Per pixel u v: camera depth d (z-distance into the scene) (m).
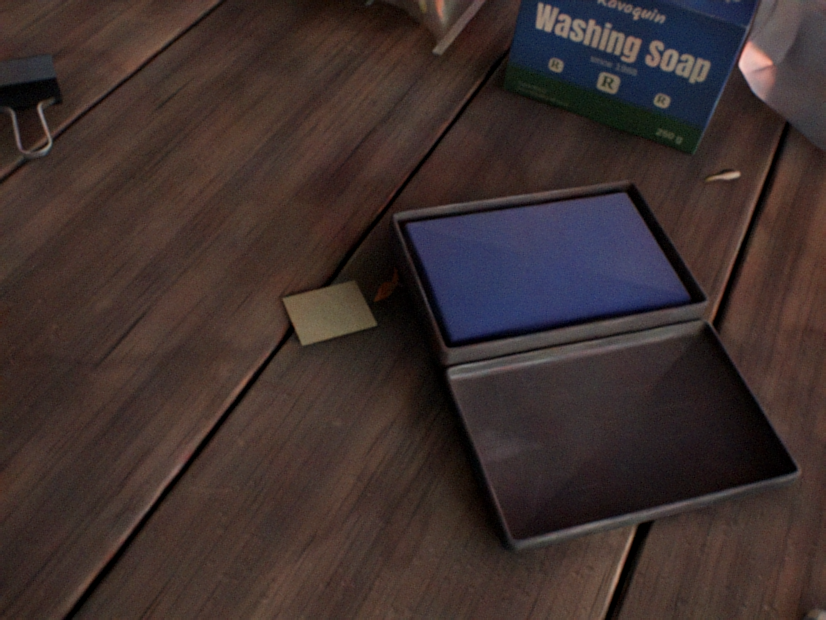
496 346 0.327
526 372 0.335
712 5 0.385
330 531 0.292
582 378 0.335
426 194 0.396
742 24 0.378
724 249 0.393
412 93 0.441
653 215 0.377
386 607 0.278
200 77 0.432
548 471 0.309
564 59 0.423
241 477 0.301
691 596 0.290
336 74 0.444
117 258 0.356
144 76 0.428
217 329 0.339
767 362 0.354
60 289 0.343
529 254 0.358
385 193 0.394
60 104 0.410
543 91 0.440
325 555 0.287
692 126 0.420
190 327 0.338
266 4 0.476
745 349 0.357
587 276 0.353
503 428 0.318
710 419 0.329
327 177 0.397
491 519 0.300
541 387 0.331
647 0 0.387
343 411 0.321
